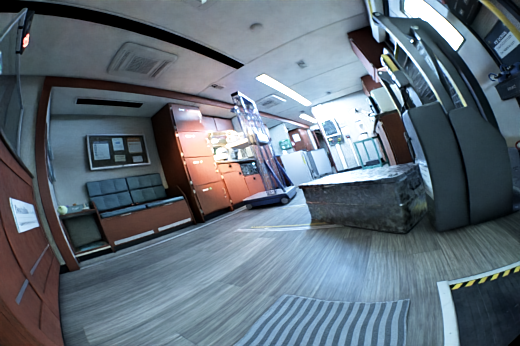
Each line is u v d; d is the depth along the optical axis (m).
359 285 0.442
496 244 0.242
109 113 2.051
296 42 1.730
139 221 1.672
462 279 0.229
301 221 1.398
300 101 3.902
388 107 1.578
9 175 0.398
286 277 0.636
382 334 0.197
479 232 0.358
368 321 0.262
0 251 0.161
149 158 2.424
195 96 2.607
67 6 0.419
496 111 0.427
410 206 0.688
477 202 0.417
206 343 0.290
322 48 1.908
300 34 1.574
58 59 0.872
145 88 1.936
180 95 2.373
